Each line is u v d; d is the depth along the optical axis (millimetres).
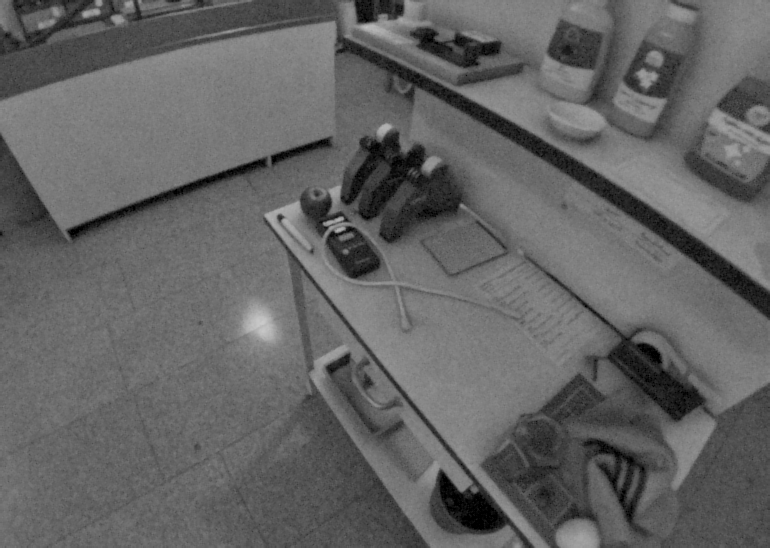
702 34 375
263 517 1195
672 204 352
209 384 1498
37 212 2067
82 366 1501
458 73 492
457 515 1020
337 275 714
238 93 2039
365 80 3556
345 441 1383
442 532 1010
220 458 1312
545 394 579
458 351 624
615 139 437
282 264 1943
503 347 633
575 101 495
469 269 746
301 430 1401
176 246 1992
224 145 2196
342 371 1327
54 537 1073
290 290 999
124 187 1981
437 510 936
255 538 1151
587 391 580
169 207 2201
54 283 1782
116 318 1672
